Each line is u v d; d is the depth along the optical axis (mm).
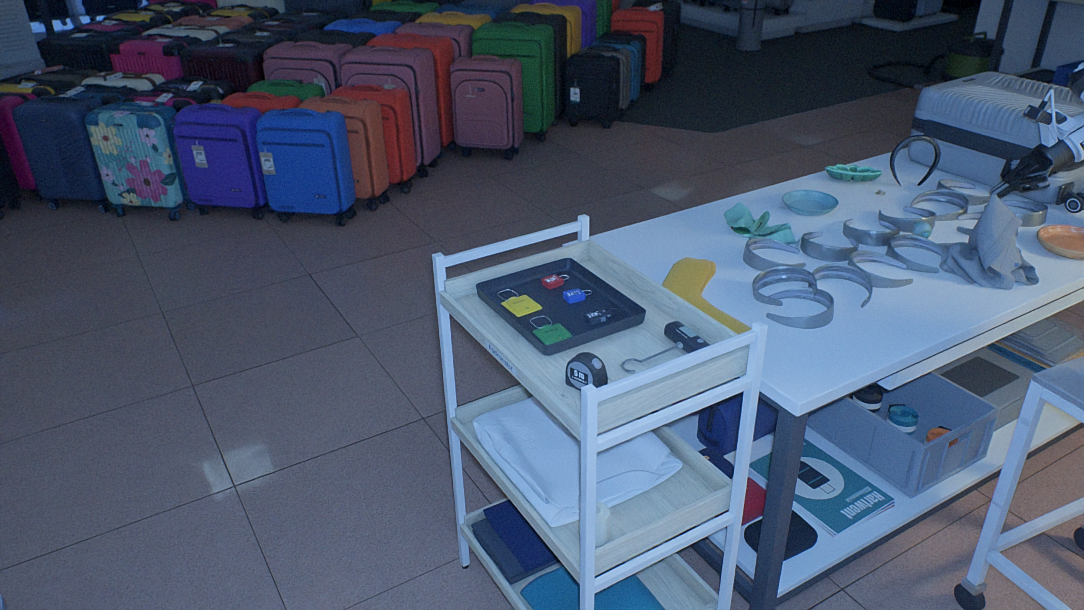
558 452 1807
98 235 4002
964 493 2172
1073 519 2282
